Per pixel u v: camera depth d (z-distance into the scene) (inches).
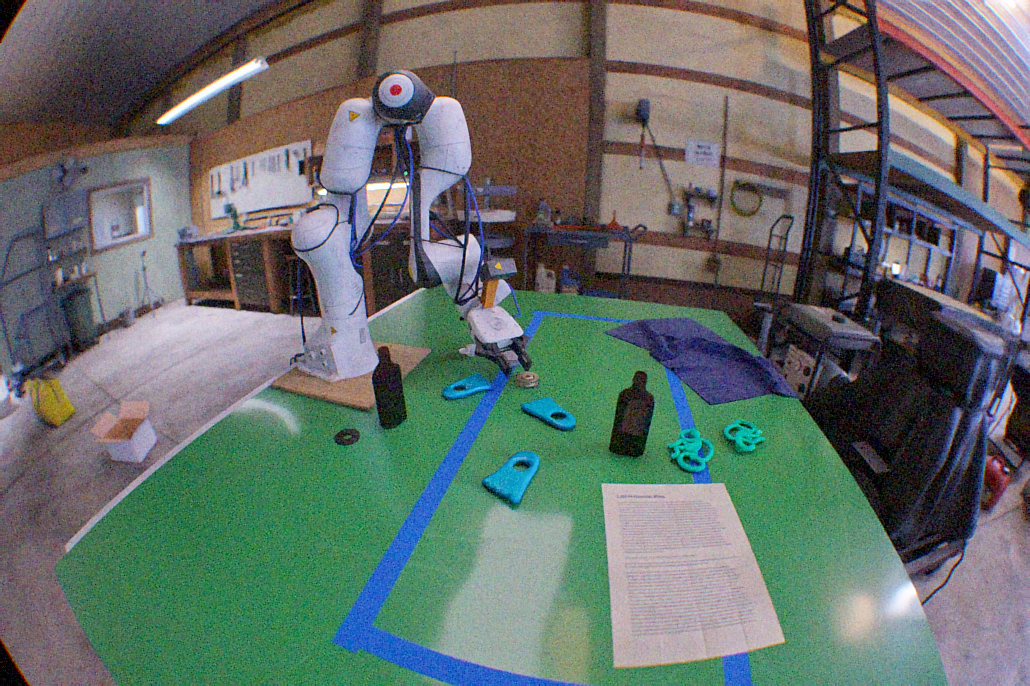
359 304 31.22
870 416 37.29
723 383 33.83
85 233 83.20
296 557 14.50
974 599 16.97
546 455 24.22
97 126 123.57
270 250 124.72
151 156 114.75
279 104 126.44
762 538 16.57
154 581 9.49
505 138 122.27
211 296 139.64
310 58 121.53
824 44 82.54
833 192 105.52
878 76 52.44
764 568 14.65
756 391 32.28
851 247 101.39
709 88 106.67
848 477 19.89
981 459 22.28
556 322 48.69
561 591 14.70
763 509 18.62
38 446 31.10
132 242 117.11
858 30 55.72
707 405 30.23
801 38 87.30
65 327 71.30
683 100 110.72
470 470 22.50
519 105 116.72
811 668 8.61
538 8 104.54
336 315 29.93
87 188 77.06
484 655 11.48
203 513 15.11
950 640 14.39
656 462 23.50
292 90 128.74
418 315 49.69
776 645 10.38
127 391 67.18
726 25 94.01
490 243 116.22
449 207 128.27
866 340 50.43
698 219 126.81
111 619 5.67
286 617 11.20
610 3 99.48
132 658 4.76
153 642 6.42
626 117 117.41
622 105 115.87
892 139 91.96
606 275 141.26
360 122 24.13
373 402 28.37
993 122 42.84
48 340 65.85
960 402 23.30
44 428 37.54
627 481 21.86
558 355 39.16
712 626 12.15
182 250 136.28
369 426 25.97
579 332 45.60
